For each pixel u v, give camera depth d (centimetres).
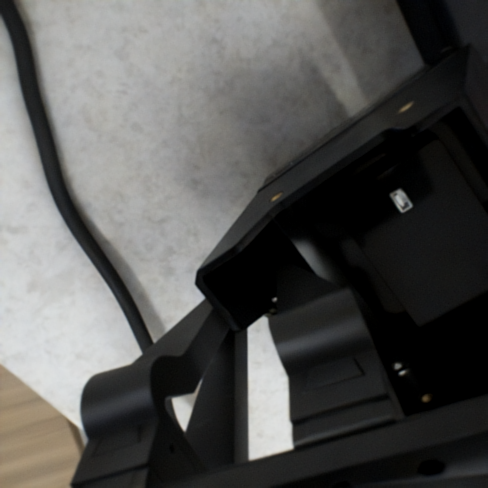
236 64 19.9
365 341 10.4
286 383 24.1
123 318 21.6
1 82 18.3
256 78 20.2
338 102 21.1
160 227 20.9
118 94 19.3
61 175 19.2
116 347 21.9
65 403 22.1
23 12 17.9
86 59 18.7
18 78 18.4
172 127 20.0
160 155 20.2
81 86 18.9
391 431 8.8
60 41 18.4
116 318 21.5
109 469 10.9
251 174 21.1
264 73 20.2
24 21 18.0
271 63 20.1
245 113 20.4
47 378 21.6
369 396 9.4
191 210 21.0
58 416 35.6
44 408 35.3
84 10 18.3
